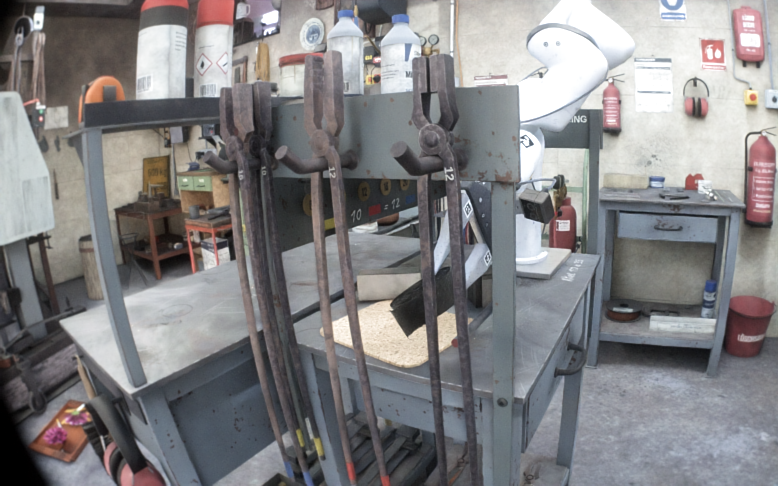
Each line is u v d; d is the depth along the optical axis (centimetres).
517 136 44.6
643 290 245.4
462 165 47.0
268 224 56.3
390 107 49.7
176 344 58.1
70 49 286.7
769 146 191.9
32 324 135.8
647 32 220.2
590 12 79.0
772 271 213.1
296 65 77.6
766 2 189.1
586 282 91.0
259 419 74.0
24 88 171.6
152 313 68.4
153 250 328.3
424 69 41.0
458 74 266.7
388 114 49.9
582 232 233.9
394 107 49.5
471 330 55.9
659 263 239.4
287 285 88.0
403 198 102.3
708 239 181.4
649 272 242.4
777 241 209.8
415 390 60.3
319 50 270.1
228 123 51.3
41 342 143.2
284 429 80.1
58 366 147.1
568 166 251.0
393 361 59.8
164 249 359.0
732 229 176.1
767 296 216.0
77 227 318.8
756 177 197.2
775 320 215.3
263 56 318.5
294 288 86.4
